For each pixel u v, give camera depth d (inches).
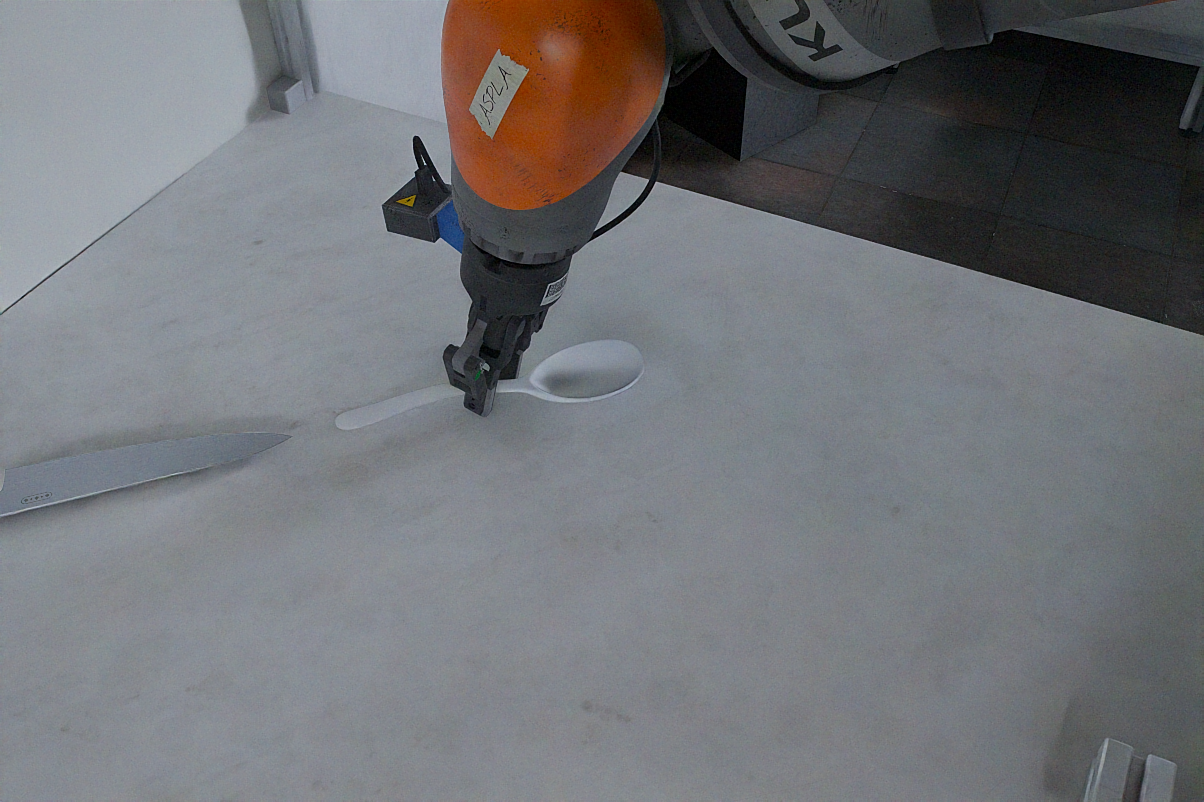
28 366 37.68
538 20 23.95
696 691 28.98
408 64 66.68
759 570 31.61
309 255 41.70
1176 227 95.76
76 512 33.27
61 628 30.44
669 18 27.78
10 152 37.88
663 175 101.53
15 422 35.86
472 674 29.38
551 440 35.12
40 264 40.48
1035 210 97.47
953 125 106.99
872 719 28.37
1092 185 100.03
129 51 41.06
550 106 24.88
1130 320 38.79
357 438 35.26
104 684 29.23
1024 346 37.92
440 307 39.57
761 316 39.09
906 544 32.19
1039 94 110.96
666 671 29.39
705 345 38.09
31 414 36.11
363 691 29.06
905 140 105.23
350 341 38.39
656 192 44.26
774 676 29.26
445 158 46.06
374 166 45.71
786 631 30.21
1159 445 34.74
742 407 36.04
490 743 28.01
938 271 40.72
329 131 47.57
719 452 34.71
